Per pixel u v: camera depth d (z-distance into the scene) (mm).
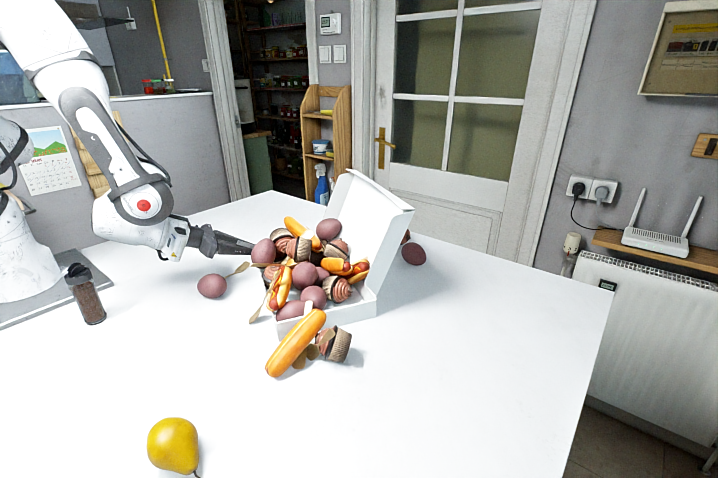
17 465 495
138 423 554
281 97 4695
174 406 581
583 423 1524
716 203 1109
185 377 636
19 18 550
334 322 748
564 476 1328
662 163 1157
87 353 692
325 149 1960
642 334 1276
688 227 1150
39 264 858
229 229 1217
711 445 1264
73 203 2107
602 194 1234
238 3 4145
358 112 1818
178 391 608
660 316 1225
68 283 715
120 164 634
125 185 640
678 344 1219
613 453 1404
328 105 1941
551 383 616
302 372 644
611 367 1388
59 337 734
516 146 1489
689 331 1184
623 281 1255
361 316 768
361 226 890
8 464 497
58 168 1997
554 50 1293
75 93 588
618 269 1252
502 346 698
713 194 1106
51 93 593
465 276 931
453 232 1827
